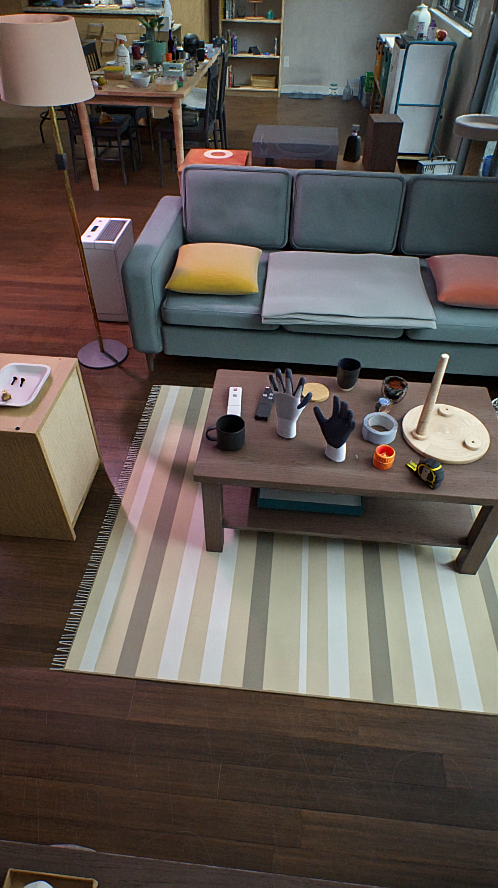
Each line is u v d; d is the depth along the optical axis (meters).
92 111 4.543
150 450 2.315
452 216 2.590
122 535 1.990
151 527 2.018
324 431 1.634
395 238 2.703
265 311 2.327
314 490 1.628
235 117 6.441
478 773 1.447
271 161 2.817
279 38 7.008
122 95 4.027
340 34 6.948
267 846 1.326
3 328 3.010
